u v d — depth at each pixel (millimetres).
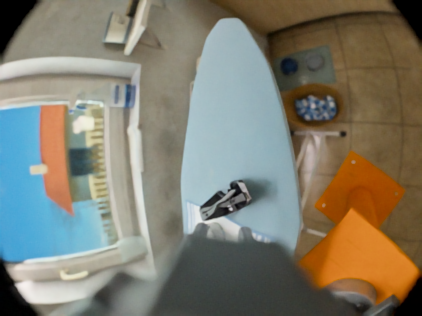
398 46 370
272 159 241
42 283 302
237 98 282
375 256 167
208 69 333
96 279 487
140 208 601
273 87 231
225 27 281
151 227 581
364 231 193
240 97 276
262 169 256
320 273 250
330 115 782
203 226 137
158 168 589
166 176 615
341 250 223
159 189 598
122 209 622
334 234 237
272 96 231
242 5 677
